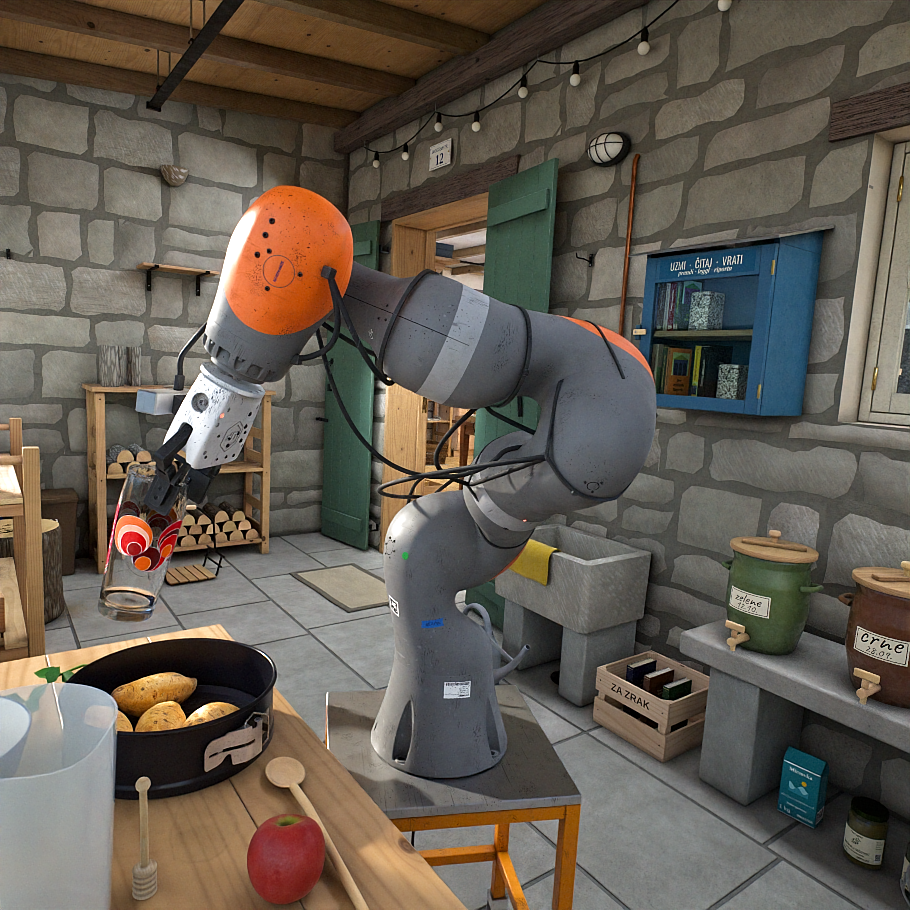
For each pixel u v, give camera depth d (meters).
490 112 3.271
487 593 3.175
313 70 3.438
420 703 1.080
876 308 2.013
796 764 1.866
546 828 1.787
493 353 0.714
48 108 3.510
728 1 2.159
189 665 0.946
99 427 3.520
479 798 1.017
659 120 2.463
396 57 3.479
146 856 0.588
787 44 2.081
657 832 1.794
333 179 4.466
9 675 0.972
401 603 1.068
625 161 2.604
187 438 0.716
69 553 3.558
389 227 4.093
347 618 3.180
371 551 4.334
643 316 2.232
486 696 1.112
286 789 0.747
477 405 0.751
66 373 3.721
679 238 2.425
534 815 1.028
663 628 2.539
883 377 2.006
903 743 1.536
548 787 1.052
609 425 0.722
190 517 3.878
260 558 4.058
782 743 1.993
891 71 1.852
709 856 1.714
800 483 2.089
